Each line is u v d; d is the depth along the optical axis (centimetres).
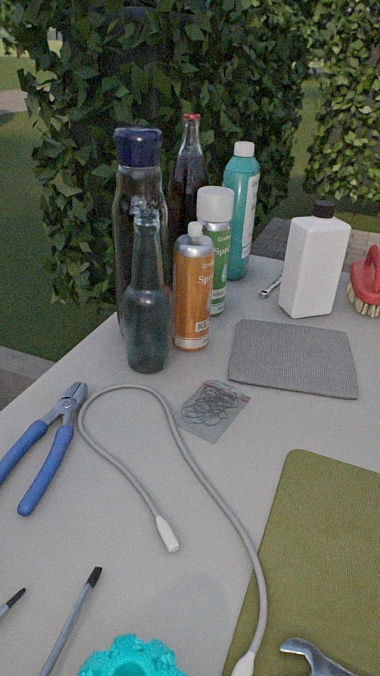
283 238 304.3
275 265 87.3
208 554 36.5
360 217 351.3
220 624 32.0
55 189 158.6
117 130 48.8
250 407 51.9
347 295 77.4
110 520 38.8
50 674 29.1
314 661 29.3
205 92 141.4
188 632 31.5
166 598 33.4
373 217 352.6
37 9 127.5
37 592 33.4
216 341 63.5
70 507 39.7
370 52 287.9
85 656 30.0
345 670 29.0
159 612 32.6
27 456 44.5
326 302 69.5
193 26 126.6
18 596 32.5
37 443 46.0
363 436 48.5
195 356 60.2
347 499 41.0
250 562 36.0
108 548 36.6
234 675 28.3
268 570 35.1
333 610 32.7
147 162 49.7
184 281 55.4
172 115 141.3
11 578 34.2
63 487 41.5
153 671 23.6
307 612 32.5
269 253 280.3
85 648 30.4
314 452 46.3
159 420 49.5
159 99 134.3
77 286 174.8
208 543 37.3
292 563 35.7
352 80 293.9
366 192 322.9
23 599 33.0
